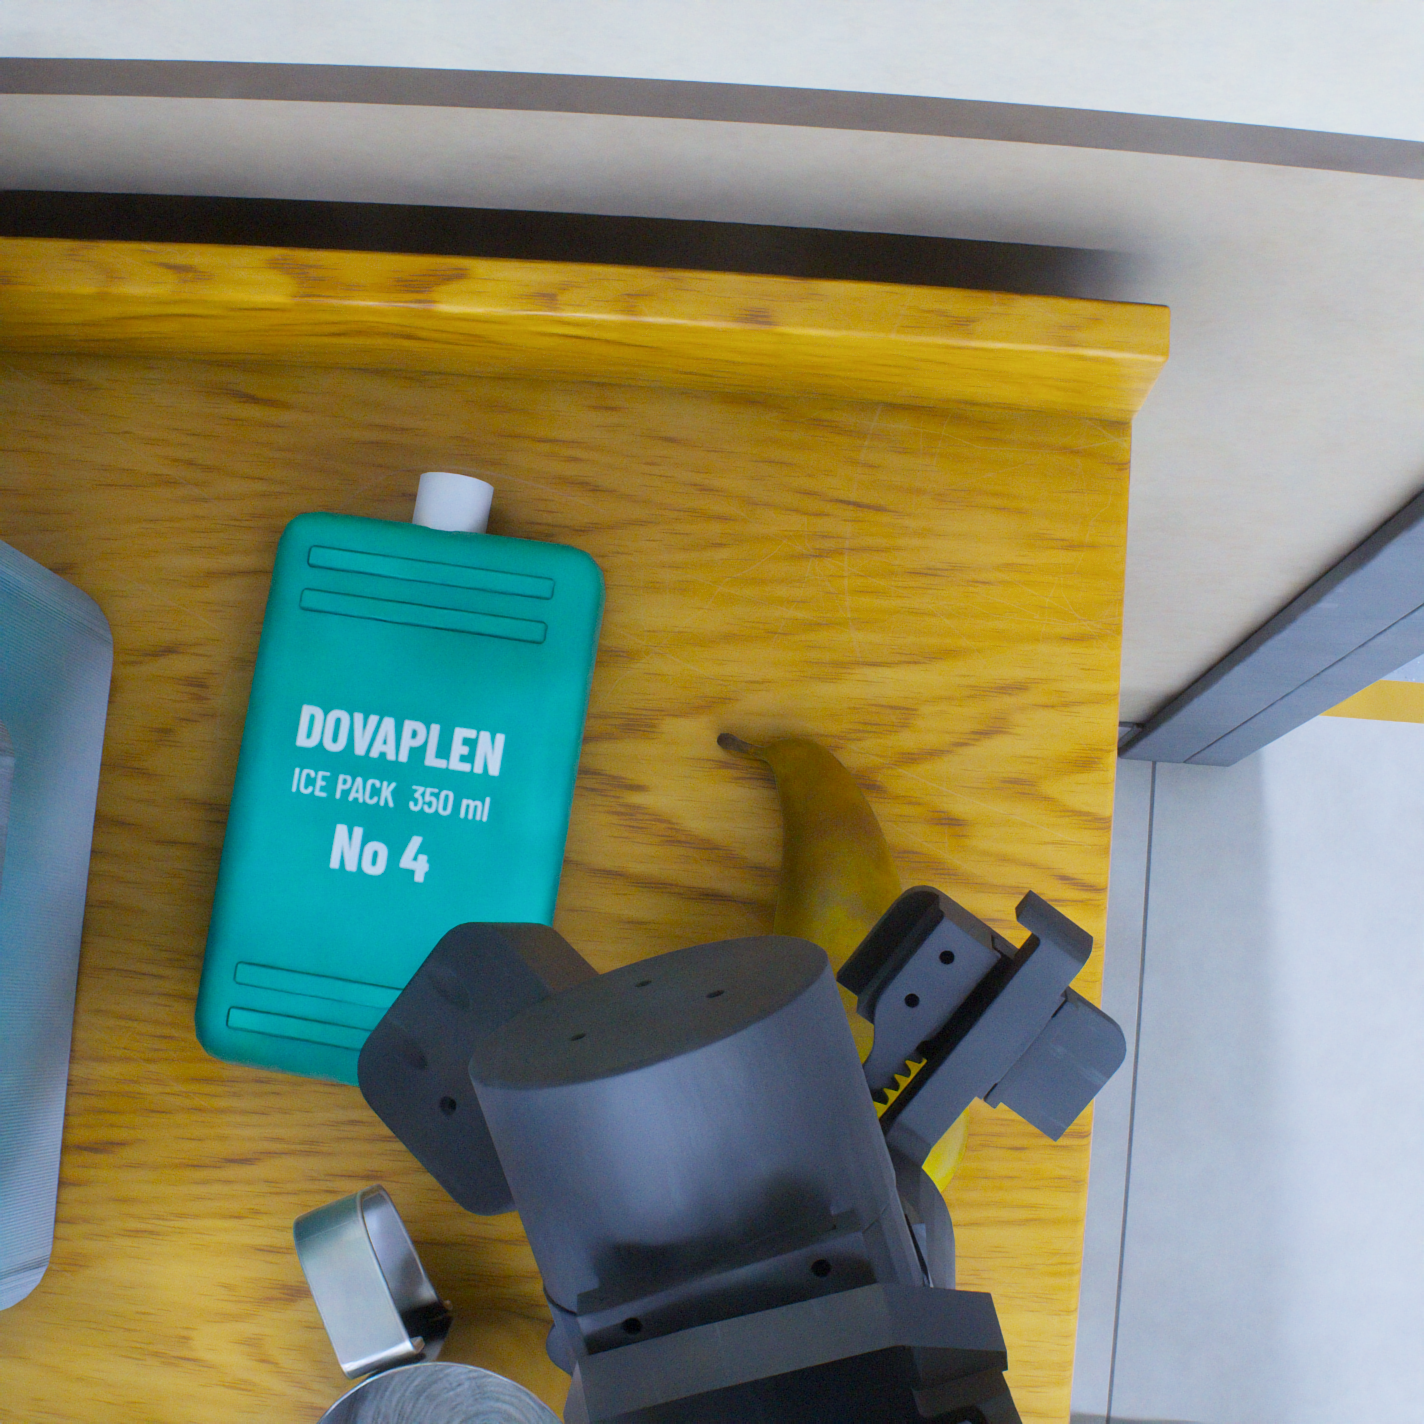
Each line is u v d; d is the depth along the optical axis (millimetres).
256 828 559
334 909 555
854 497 597
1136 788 1480
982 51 451
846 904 538
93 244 553
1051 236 555
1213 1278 1428
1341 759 1478
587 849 585
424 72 484
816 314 543
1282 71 444
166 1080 579
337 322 563
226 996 552
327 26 463
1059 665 588
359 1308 490
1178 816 1476
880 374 572
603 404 604
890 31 445
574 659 566
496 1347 511
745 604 593
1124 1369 1421
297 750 561
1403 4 407
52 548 603
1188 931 1464
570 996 366
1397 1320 1418
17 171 561
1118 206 530
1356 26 419
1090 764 583
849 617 592
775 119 497
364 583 567
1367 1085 1444
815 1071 328
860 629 591
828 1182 327
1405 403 666
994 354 546
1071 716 586
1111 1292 1429
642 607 594
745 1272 313
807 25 446
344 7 452
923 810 583
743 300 544
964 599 591
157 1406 566
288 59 481
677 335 553
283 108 510
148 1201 575
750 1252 318
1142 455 757
